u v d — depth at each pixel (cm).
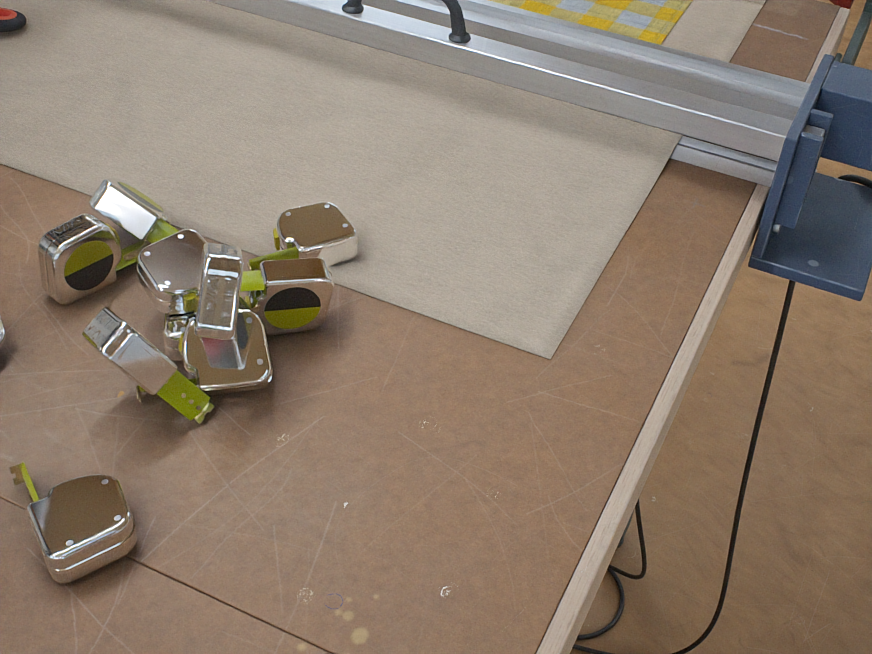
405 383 75.4
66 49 108.0
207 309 66.5
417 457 70.3
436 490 68.3
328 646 59.5
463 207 91.6
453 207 91.5
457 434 72.0
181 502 66.4
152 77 104.9
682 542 181.7
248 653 58.9
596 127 102.0
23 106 99.5
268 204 90.2
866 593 176.1
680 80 101.2
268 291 74.9
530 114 103.2
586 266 86.4
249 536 64.8
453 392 75.0
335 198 91.4
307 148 97.0
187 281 74.6
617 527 67.2
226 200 90.3
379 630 60.5
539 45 105.4
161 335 77.6
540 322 80.9
